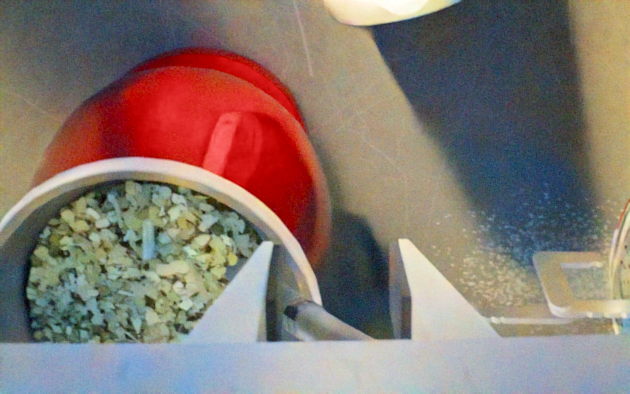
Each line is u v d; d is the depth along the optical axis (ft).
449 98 1.074
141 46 1.058
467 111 1.079
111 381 0.360
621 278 0.927
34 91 1.081
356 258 1.153
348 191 1.120
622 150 1.092
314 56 1.059
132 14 1.045
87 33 1.054
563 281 0.903
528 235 1.136
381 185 1.116
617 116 1.076
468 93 1.071
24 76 1.074
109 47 1.060
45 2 1.041
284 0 1.035
